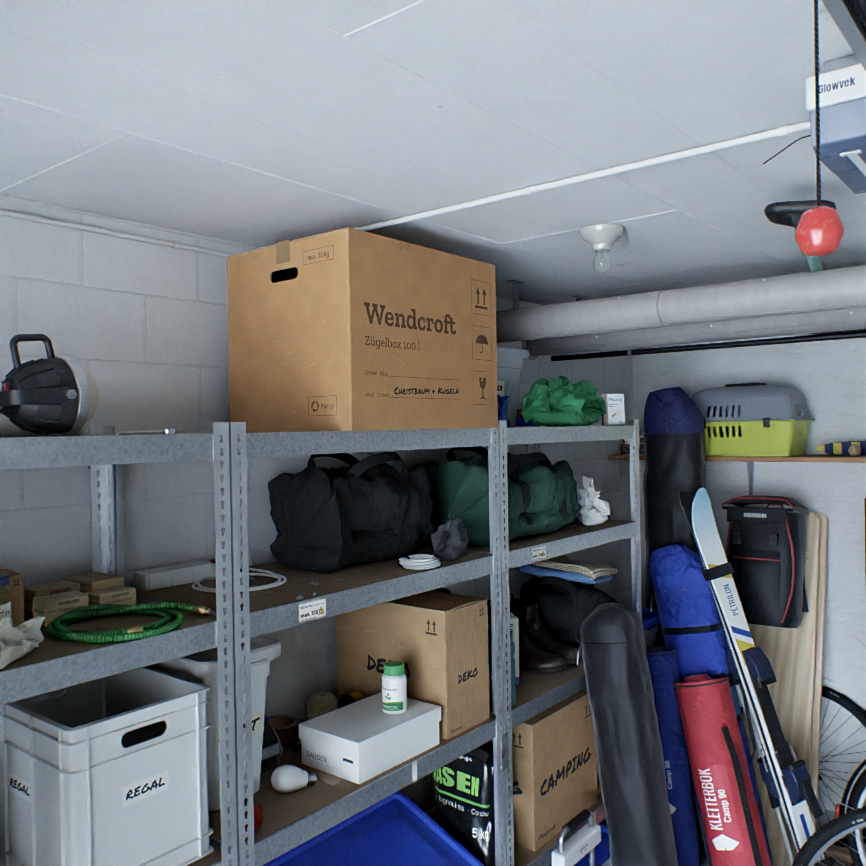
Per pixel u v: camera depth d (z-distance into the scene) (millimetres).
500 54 1079
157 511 1930
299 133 1355
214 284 2066
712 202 1823
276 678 2211
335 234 1765
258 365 1938
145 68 1103
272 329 1903
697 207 1862
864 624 3362
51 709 1666
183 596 1732
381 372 1819
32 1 928
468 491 2368
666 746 2981
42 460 1251
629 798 2466
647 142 1427
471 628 2160
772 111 1295
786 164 1563
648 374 3938
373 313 1800
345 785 1816
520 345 3191
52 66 1092
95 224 1815
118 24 983
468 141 1407
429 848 2244
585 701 2664
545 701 2413
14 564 1671
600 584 3702
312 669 2315
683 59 1104
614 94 1217
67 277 1765
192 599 1700
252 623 1565
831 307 2118
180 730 1478
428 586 1986
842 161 1149
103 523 1799
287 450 1637
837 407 3411
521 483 2432
